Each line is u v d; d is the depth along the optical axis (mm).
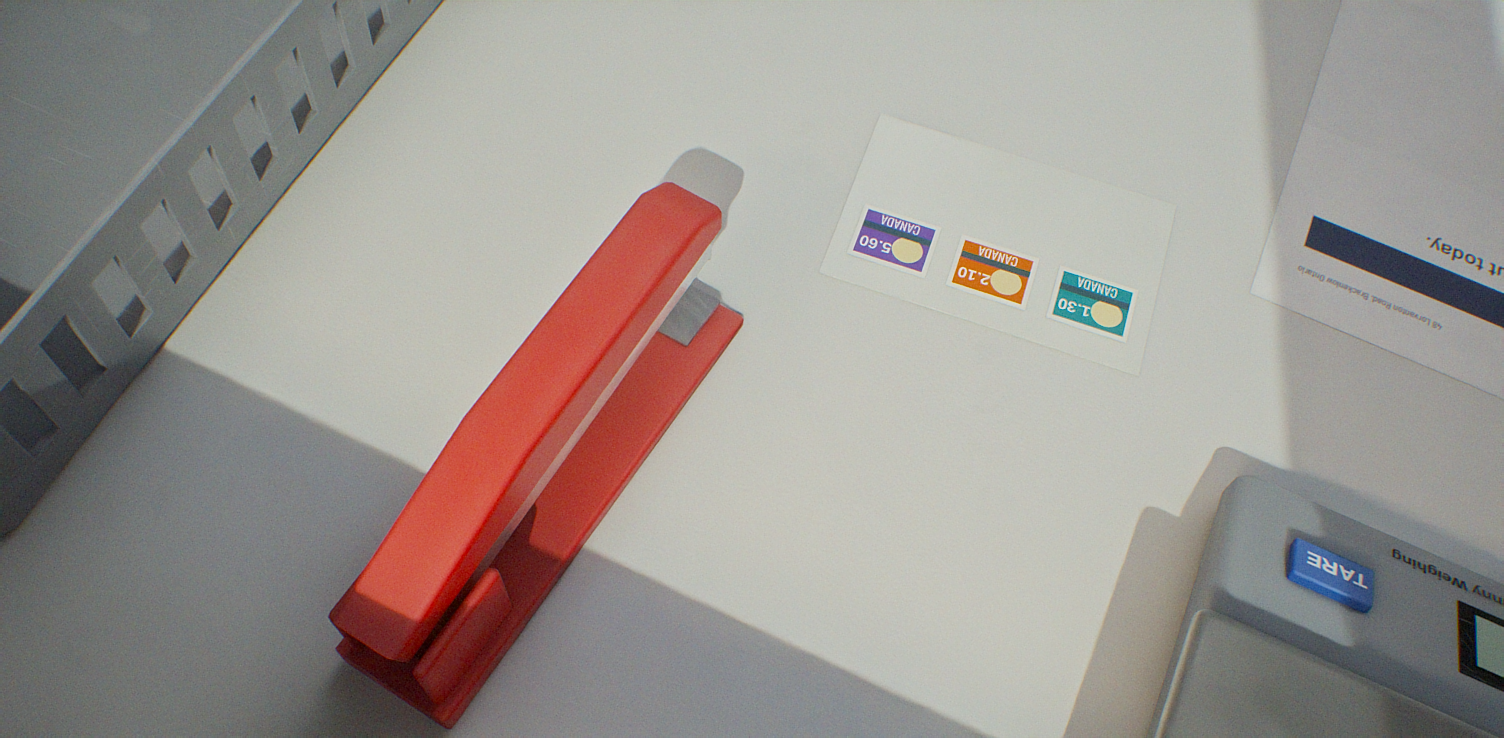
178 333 411
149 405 398
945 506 401
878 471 405
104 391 387
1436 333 445
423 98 463
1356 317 446
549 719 362
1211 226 460
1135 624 388
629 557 386
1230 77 495
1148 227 457
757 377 418
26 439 386
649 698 367
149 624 366
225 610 370
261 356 409
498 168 450
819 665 375
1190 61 498
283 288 422
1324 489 414
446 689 347
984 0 505
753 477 401
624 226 361
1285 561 370
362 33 439
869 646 379
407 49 473
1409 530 409
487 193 445
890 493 402
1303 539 378
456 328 419
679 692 368
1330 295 450
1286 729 324
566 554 376
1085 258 449
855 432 411
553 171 451
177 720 354
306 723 357
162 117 446
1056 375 426
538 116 462
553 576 373
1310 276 453
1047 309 438
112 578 372
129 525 380
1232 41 505
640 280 354
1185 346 436
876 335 429
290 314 417
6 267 414
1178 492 409
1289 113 489
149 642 364
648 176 453
